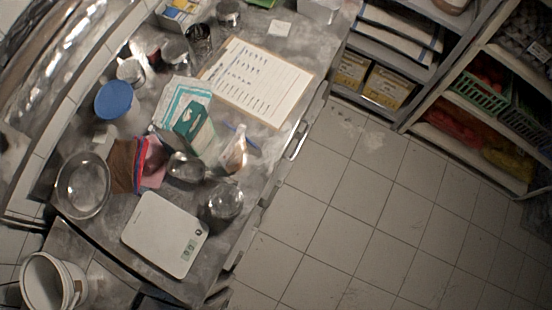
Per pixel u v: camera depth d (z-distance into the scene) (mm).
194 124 753
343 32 1027
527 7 795
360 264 1664
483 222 1718
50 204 899
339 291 1622
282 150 902
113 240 824
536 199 1673
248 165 890
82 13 477
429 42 1209
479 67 1288
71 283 694
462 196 1769
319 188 1788
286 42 1011
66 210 784
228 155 766
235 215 788
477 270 1629
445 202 1760
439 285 1614
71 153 891
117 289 801
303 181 1799
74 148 897
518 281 1589
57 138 808
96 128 924
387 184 1794
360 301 1603
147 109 941
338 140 1870
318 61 989
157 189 869
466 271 1631
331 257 1677
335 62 1459
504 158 1577
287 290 1626
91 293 793
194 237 814
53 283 781
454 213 1739
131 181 845
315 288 1628
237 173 883
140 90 961
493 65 1257
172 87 944
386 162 1832
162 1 957
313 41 1013
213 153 899
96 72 873
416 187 1788
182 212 833
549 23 749
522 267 1615
